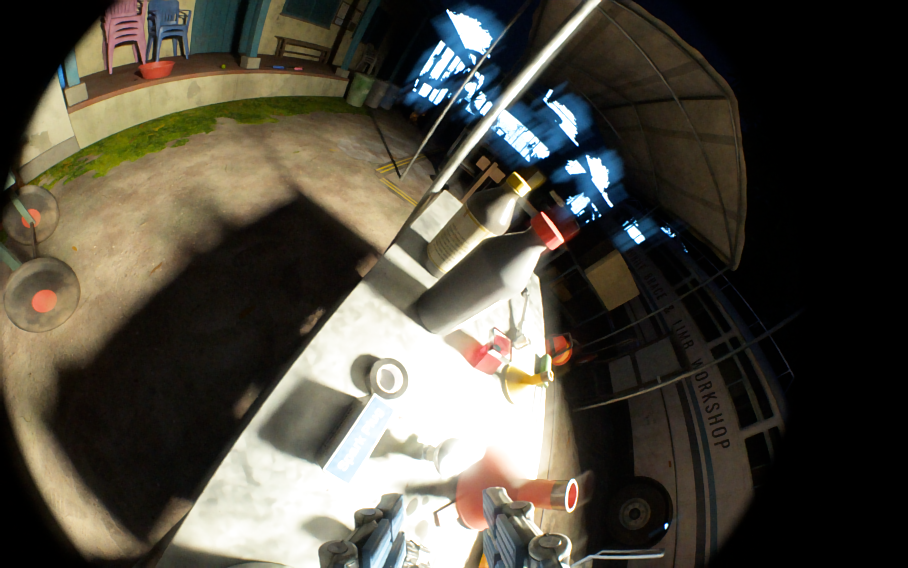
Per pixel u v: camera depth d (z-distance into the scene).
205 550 0.070
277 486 0.150
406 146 2.949
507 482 0.208
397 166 2.323
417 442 0.247
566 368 2.052
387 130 3.027
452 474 0.185
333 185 1.584
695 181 0.881
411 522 0.183
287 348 0.875
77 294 0.304
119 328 0.459
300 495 0.155
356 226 1.470
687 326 1.563
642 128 1.452
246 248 0.981
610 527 1.020
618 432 2.350
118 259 0.532
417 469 0.226
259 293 0.920
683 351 0.911
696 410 0.948
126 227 0.596
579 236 2.144
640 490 1.053
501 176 1.821
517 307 0.544
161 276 0.664
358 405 0.209
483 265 0.238
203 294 0.763
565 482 0.155
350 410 0.219
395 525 0.072
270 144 1.486
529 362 0.454
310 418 0.205
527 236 0.212
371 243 1.457
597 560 0.786
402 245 0.425
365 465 0.204
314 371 0.235
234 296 0.846
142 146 0.768
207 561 0.063
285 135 1.658
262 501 0.133
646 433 1.476
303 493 0.158
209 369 0.652
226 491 0.120
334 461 0.148
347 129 2.341
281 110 1.896
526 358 0.455
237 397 0.667
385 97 3.763
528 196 2.077
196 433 0.507
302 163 1.548
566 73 1.734
